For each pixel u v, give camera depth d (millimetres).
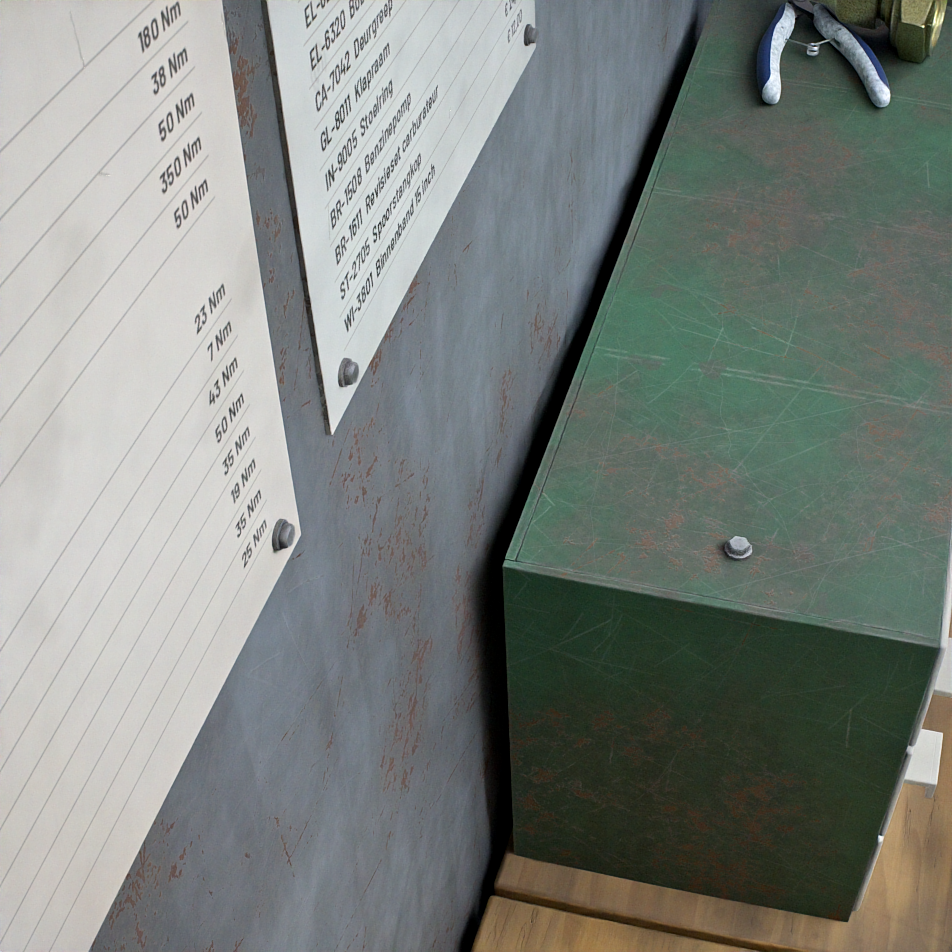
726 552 577
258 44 307
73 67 235
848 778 612
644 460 616
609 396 645
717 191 752
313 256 359
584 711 630
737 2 903
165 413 295
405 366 456
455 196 468
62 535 262
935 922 692
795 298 688
